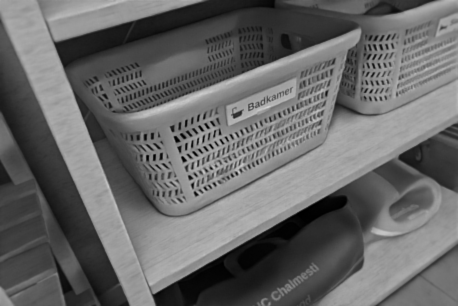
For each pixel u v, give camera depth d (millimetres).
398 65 636
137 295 449
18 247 552
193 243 504
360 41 621
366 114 719
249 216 531
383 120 692
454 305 890
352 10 886
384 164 1081
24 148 747
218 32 741
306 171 598
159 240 519
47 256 526
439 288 932
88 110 782
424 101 727
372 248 943
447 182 1246
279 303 731
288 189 568
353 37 524
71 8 316
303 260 802
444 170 1298
